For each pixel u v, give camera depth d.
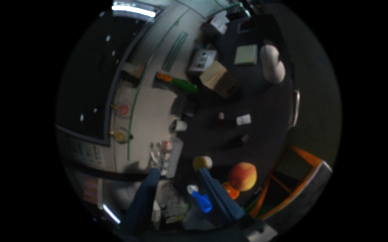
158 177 0.098
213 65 0.232
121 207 0.309
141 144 0.416
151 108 0.414
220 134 0.326
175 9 0.260
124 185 0.357
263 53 0.127
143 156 0.433
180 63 0.438
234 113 0.300
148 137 0.436
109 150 0.295
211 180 0.088
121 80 0.283
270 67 0.139
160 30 0.295
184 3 0.262
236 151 0.268
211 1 0.341
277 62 0.121
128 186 0.377
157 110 0.437
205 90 0.427
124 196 0.348
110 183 0.284
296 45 0.445
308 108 0.485
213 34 0.424
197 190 0.342
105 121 0.255
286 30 0.468
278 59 0.116
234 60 0.326
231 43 0.347
